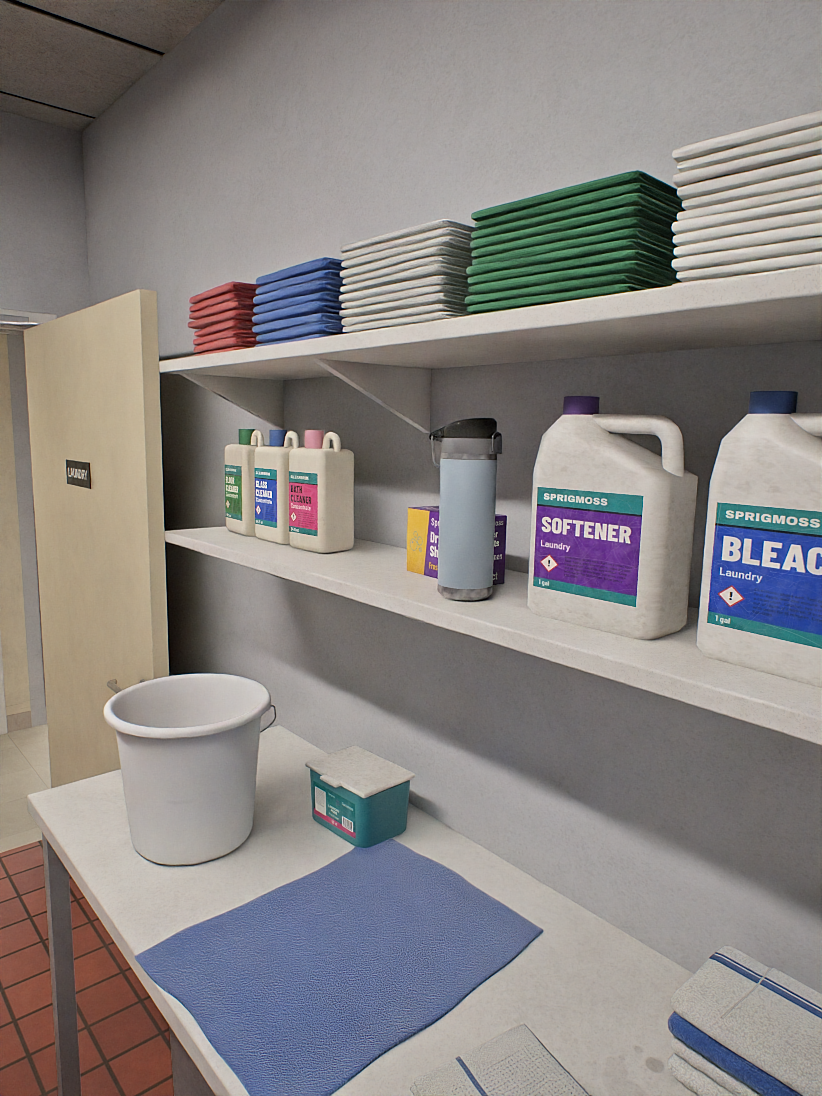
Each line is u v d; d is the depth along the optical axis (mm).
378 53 1440
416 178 1389
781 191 680
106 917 1201
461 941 1139
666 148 1009
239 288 1450
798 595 714
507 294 921
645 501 836
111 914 1192
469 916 1198
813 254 658
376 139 1467
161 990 1034
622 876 1169
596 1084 897
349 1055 926
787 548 718
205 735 1270
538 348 1029
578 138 1114
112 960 2342
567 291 870
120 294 2568
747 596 753
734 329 812
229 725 1276
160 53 2145
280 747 1828
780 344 919
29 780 3513
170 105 2147
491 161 1247
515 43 1188
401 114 1405
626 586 862
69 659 2581
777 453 724
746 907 1016
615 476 861
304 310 1268
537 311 828
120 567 2097
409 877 1298
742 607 759
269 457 1510
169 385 2322
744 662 765
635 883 1152
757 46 909
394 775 1427
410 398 1379
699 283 684
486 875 1316
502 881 1299
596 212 833
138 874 1299
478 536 1022
